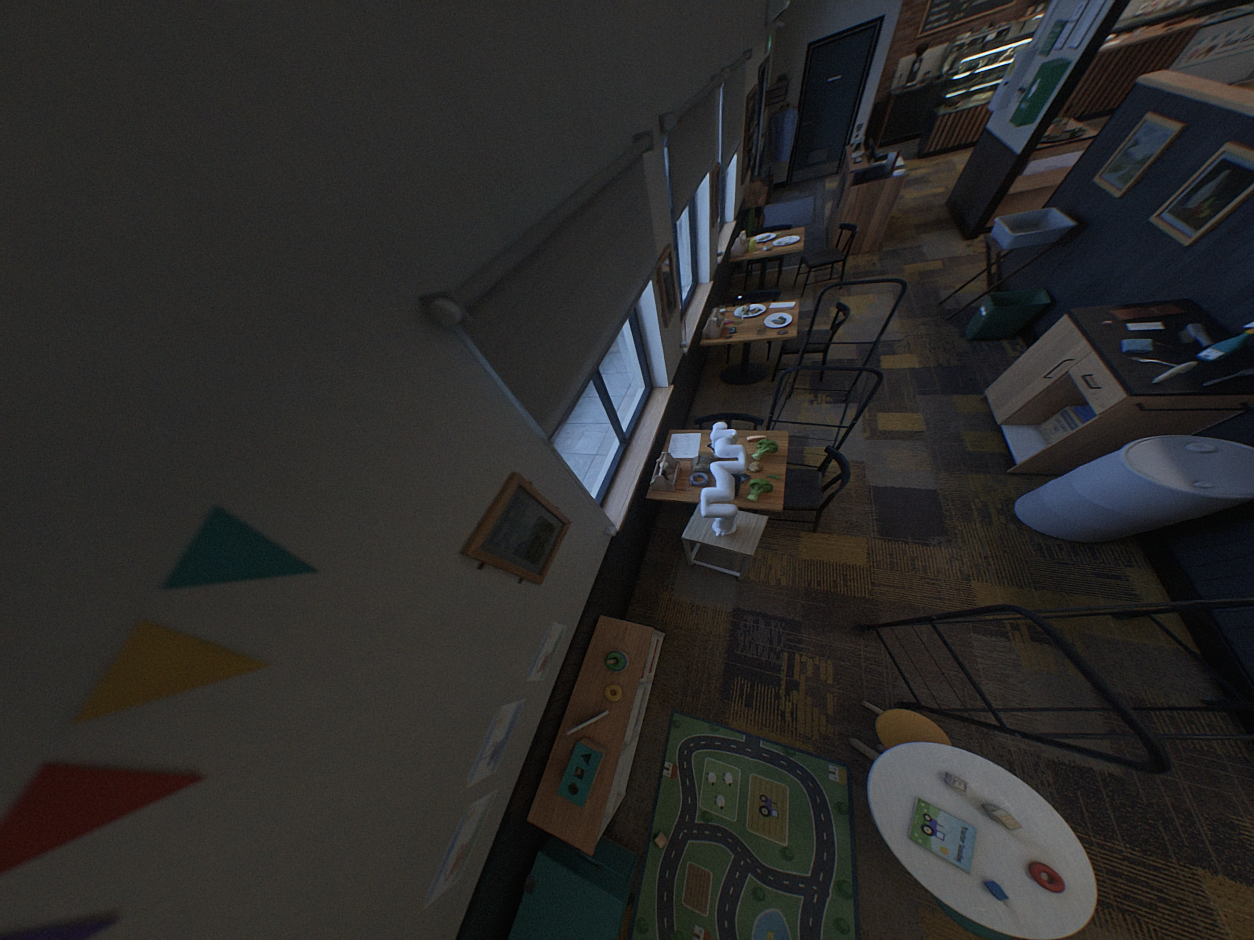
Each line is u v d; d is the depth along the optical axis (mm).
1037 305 2801
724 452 1708
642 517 2492
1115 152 2455
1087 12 2969
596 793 1417
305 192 471
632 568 2456
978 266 3887
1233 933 1188
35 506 325
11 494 314
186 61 364
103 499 360
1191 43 4715
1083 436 1945
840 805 1608
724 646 2155
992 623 1882
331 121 485
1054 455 2126
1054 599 1877
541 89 858
